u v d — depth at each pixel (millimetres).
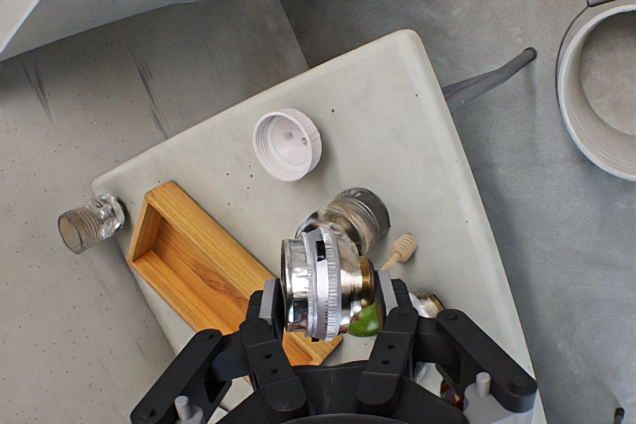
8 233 728
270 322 219
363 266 242
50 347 746
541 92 1092
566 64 802
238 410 165
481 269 510
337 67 507
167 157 695
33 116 790
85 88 875
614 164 839
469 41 1134
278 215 627
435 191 504
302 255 232
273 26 1310
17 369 695
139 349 869
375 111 504
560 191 1156
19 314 718
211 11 1150
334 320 226
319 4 1295
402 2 1179
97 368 801
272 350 185
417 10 1168
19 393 688
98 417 780
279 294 244
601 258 1158
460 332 192
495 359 174
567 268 1218
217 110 1114
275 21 1320
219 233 675
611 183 1079
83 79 874
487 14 1085
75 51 868
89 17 671
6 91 755
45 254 771
